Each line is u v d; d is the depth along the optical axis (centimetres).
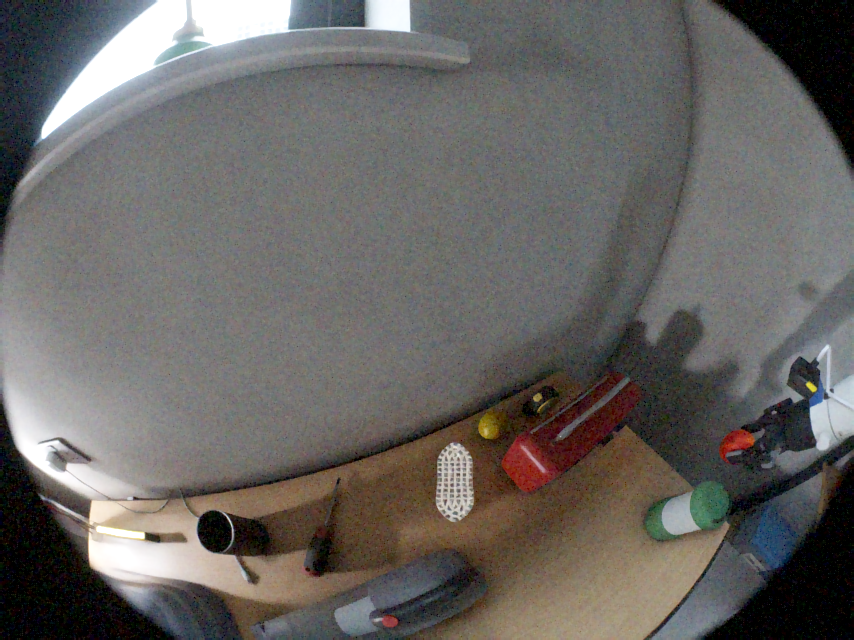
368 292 23.8
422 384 36.9
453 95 15.4
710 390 51.9
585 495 30.5
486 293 31.6
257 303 18.9
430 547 25.6
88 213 5.8
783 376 26.3
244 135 10.9
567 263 36.4
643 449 35.4
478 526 28.5
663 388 70.8
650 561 15.7
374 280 23.4
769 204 22.9
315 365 25.8
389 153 16.9
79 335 8.3
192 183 10.8
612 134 24.6
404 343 30.1
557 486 33.0
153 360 15.0
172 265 12.9
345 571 20.8
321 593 16.5
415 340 30.7
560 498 31.0
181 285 14.2
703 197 41.0
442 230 23.5
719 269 44.1
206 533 16.3
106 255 8.5
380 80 12.5
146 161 7.5
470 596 14.3
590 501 29.3
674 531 16.3
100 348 10.5
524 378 54.3
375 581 16.8
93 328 9.4
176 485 24.1
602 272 44.3
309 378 26.4
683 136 33.0
